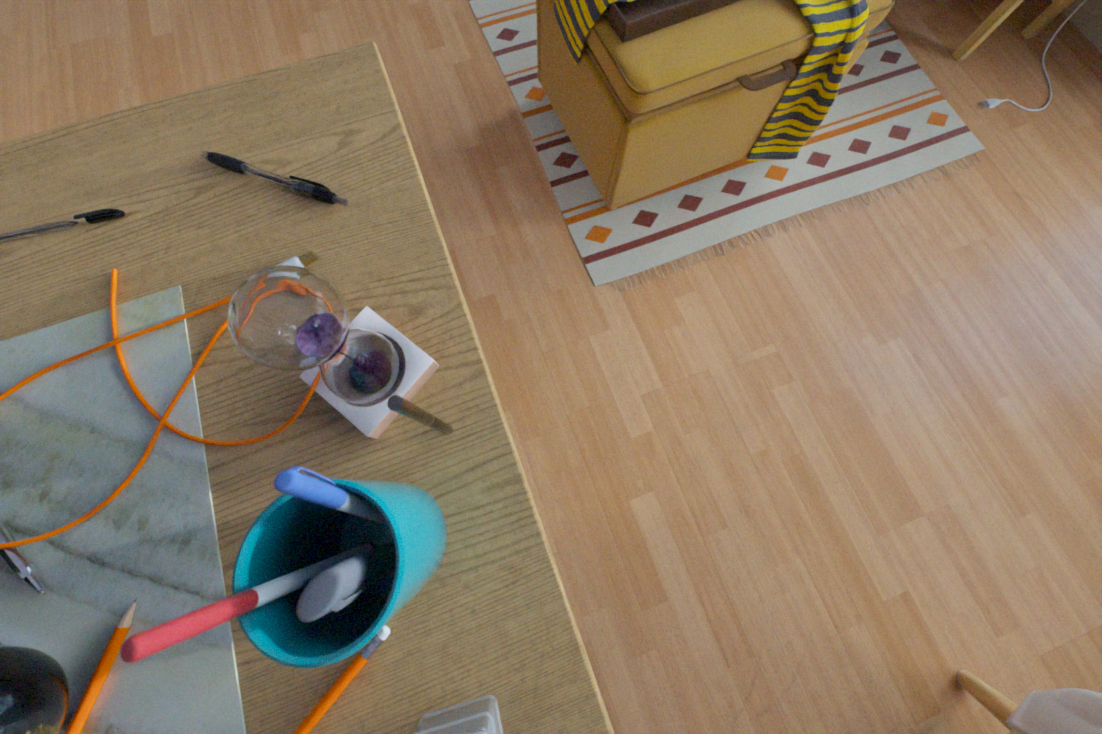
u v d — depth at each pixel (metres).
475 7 1.435
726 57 0.824
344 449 0.311
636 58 0.817
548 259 1.178
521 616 0.281
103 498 0.299
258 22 1.420
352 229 0.361
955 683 0.902
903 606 0.942
